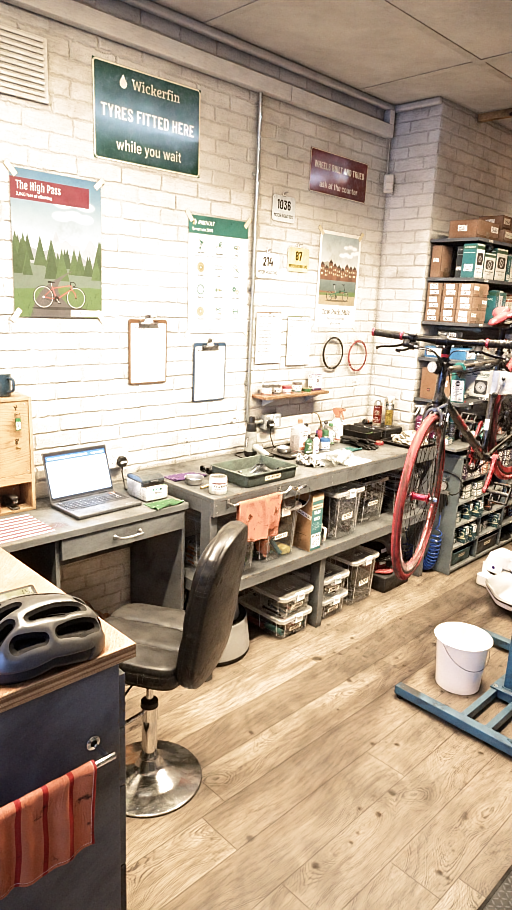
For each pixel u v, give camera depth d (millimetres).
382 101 4009
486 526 4894
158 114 2977
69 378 2939
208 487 3057
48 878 1407
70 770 1388
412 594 4179
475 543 4735
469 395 4422
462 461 4299
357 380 4489
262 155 3470
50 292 2785
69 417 2978
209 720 2842
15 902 1357
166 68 2961
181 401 3426
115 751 1469
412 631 3701
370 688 3132
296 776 2529
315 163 3761
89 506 2803
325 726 2836
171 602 3164
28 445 2716
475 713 2919
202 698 2996
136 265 3064
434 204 4084
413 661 3388
